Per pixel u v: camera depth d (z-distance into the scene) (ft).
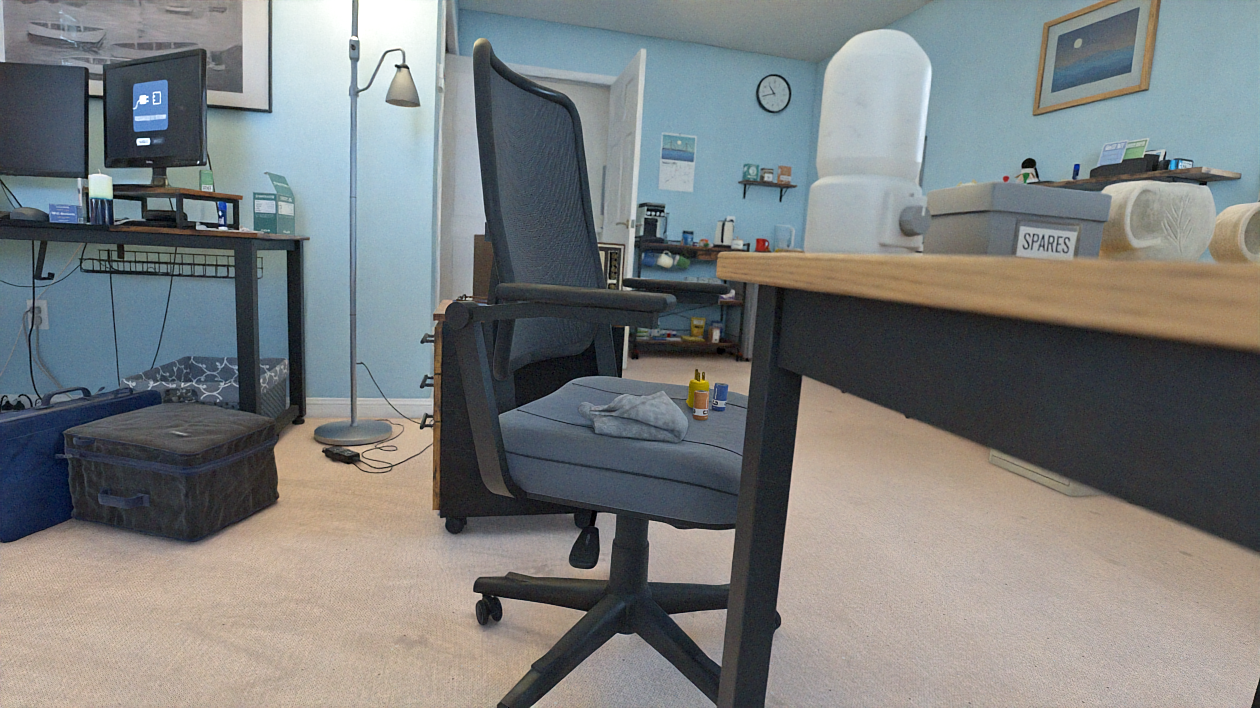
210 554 4.593
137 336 7.740
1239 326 0.561
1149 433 0.754
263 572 4.406
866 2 12.457
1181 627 4.357
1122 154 8.000
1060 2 9.332
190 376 7.577
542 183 3.834
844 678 3.659
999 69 10.507
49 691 3.067
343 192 8.042
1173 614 4.536
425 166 8.226
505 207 3.312
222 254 7.823
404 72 6.670
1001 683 3.668
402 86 6.626
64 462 4.858
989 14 10.719
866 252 1.496
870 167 1.483
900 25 13.098
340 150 7.951
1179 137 7.649
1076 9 9.066
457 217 13.788
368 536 5.082
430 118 8.142
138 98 6.460
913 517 6.207
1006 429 0.971
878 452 8.426
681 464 2.709
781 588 4.677
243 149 7.684
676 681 3.555
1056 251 1.645
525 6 13.858
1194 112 7.470
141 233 5.755
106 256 7.512
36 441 4.629
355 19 6.924
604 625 3.433
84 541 4.617
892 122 1.454
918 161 1.506
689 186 16.120
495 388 3.687
